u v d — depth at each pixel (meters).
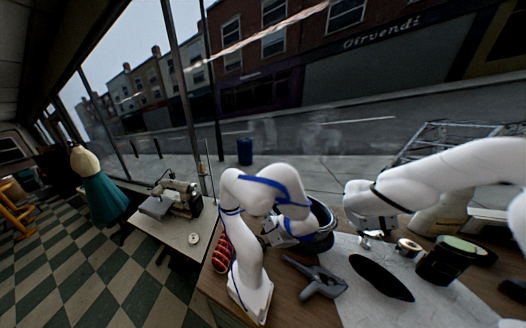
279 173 0.279
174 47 0.815
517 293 0.315
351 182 0.421
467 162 0.239
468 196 0.395
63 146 3.348
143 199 2.034
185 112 0.975
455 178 0.252
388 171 0.344
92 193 1.432
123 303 1.122
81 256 1.660
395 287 0.362
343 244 0.508
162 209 0.973
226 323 0.555
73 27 1.188
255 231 0.637
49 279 1.466
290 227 0.380
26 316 1.184
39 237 2.187
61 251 1.806
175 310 1.012
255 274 0.358
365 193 0.356
